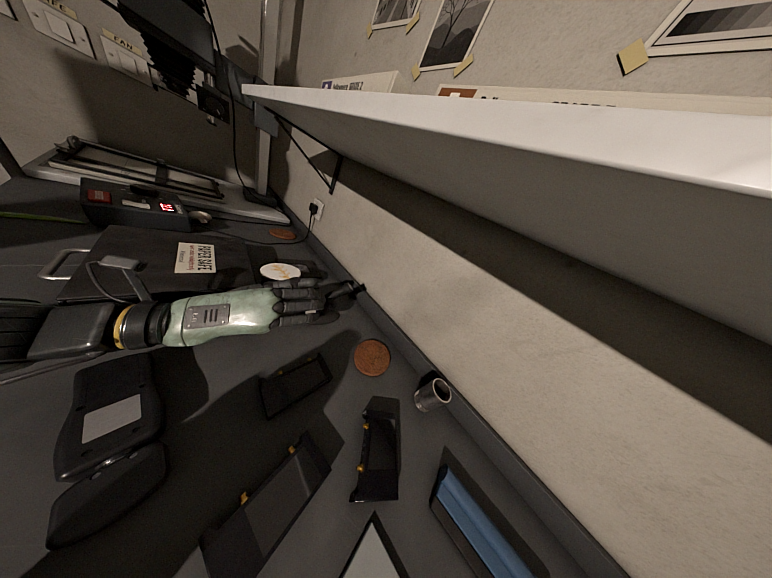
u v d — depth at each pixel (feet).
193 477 0.555
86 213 1.077
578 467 0.808
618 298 0.670
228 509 0.537
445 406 1.206
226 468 0.597
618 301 0.671
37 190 1.168
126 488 0.462
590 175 0.224
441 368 1.248
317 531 0.575
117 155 1.826
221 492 0.556
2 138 1.769
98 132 2.051
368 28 1.314
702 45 0.507
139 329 0.545
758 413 0.518
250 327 0.708
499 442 0.988
